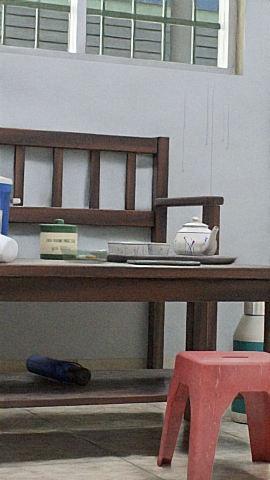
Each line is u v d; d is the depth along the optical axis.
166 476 2.347
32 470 2.369
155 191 3.703
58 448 2.621
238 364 2.266
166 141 3.705
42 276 2.389
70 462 2.464
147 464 2.465
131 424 2.983
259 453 2.532
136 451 2.611
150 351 3.708
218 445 2.716
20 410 3.168
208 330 3.350
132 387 2.648
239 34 3.917
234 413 3.058
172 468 2.430
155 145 3.697
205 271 2.547
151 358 3.699
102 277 2.479
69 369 2.657
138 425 2.970
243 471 2.419
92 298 2.469
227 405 2.248
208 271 2.550
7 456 2.511
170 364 3.771
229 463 2.501
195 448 2.231
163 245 2.731
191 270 2.532
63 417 3.067
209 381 2.246
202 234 2.803
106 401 2.482
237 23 3.933
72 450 2.602
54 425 2.935
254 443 2.525
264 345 2.683
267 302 2.675
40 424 2.944
